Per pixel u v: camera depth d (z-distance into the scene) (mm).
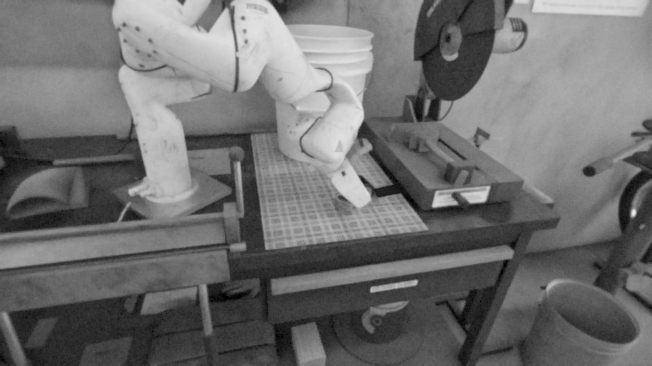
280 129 1073
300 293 833
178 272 655
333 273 812
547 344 1333
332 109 674
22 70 1040
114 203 834
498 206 902
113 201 841
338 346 1271
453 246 884
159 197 813
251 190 914
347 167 786
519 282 1896
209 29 1104
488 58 848
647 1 1429
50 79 1069
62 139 1133
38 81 1064
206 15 1083
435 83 1084
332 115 666
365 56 967
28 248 599
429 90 1166
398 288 912
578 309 1458
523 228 862
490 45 837
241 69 451
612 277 1484
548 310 1313
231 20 443
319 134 652
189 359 1200
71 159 979
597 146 1791
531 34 1384
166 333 1281
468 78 927
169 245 645
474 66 900
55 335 1257
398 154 977
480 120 1533
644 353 1551
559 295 1456
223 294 1455
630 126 1777
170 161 784
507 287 1028
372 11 1189
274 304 830
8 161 989
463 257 881
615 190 2008
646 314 1744
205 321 712
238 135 1230
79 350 1211
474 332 1145
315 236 759
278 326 1333
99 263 621
